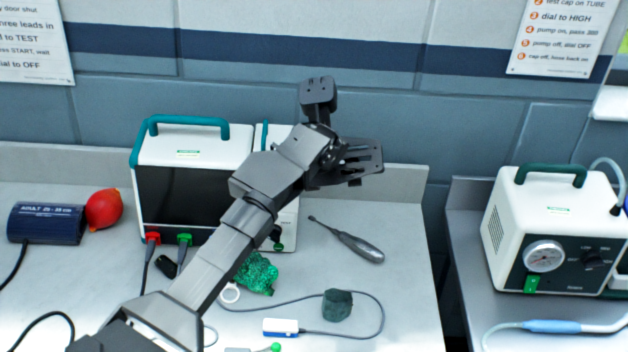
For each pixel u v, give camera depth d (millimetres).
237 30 1163
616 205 1128
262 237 694
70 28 1165
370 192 1381
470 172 1378
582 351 1137
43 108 1282
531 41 1163
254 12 1139
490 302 1207
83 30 1167
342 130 1309
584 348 1142
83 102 1270
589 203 1157
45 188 1365
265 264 1179
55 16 1143
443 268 1497
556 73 1207
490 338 1146
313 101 834
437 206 1444
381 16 1142
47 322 1113
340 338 1126
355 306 1181
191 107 1275
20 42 1178
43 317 1114
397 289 1217
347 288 1211
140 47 1189
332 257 1268
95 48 1191
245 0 1125
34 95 1262
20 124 1309
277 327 1106
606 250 1134
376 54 1193
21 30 1162
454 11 1134
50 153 1321
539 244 1114
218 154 1138
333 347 1111
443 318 1568
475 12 1134
